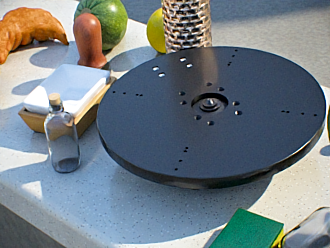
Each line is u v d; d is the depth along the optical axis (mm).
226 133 845
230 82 939
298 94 900
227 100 909
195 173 788
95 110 1006
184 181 788
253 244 753
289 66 959
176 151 825
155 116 890
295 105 880
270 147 815
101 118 897
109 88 956
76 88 1054
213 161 803
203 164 800
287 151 805
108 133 869
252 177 786
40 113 981
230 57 994
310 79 926
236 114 884
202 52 1013
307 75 935
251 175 785
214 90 927
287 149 809
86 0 1152
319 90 903
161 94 931
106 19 1135
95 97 1000
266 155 803
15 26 1198
